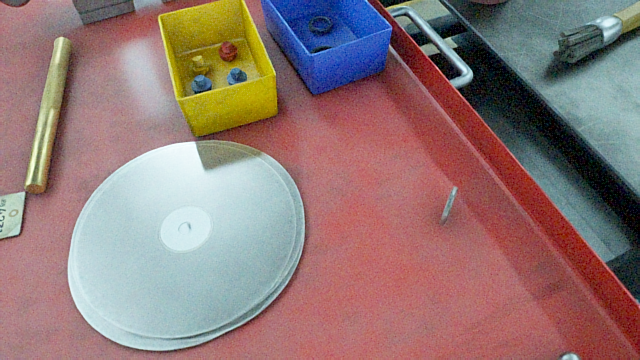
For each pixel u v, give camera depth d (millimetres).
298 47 514
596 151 473
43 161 481
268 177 468
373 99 539
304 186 471
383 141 501
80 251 427
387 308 395
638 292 1050
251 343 382
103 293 402
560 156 999
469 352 371
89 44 621
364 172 479
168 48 523
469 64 1197
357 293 404
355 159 489
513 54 563
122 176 476
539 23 596
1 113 551
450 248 425
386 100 537
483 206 449
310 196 464
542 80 535
